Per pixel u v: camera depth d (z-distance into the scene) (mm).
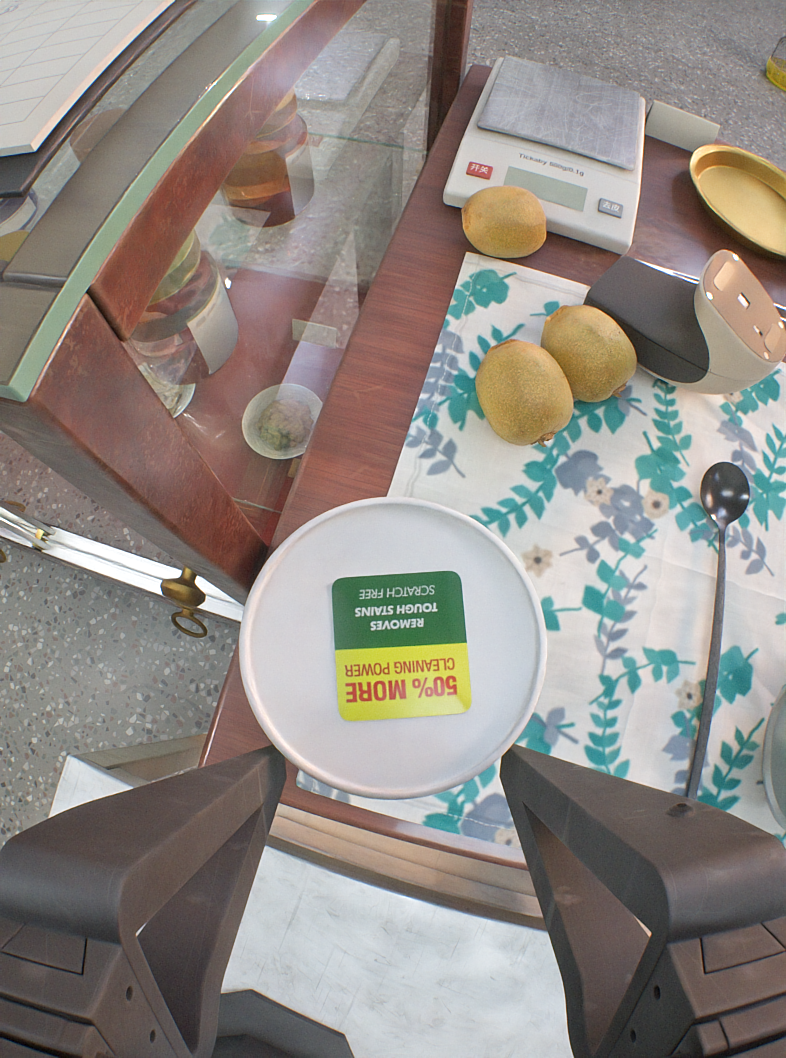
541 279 360
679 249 373
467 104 407
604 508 325
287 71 155
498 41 1506
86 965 56
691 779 286
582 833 88
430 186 381
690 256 372
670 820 79
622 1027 66
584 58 1497
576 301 357
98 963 56
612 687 303
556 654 307
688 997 51
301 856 440
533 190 357
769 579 316
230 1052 354
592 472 330
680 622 310
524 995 403
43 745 1009
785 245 376
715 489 324
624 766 292
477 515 323
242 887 105
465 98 410
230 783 104
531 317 354
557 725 298
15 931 58
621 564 318
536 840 111
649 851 69
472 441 333
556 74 378
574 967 86
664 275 324
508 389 297
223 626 1068
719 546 314
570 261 366
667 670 304
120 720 1025
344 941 415
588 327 299
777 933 57
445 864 838
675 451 333
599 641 308
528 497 326
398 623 133
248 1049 363
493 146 361
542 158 359
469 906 444
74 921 60
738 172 396
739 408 342
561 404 299
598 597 314
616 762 293
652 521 323
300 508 325
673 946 59
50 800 985
